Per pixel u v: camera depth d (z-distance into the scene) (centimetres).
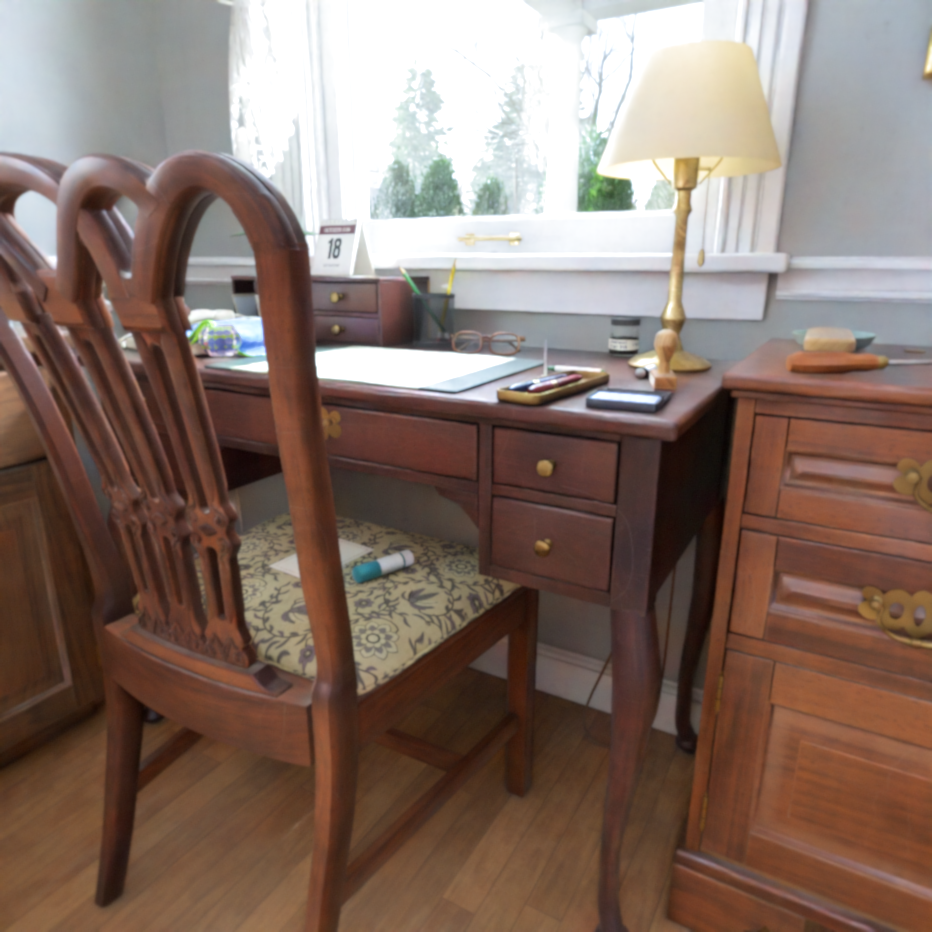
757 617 82.8
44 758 131.2
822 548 77.2
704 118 86.8
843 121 100.5
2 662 117.1
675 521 88.6
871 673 77.9
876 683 77.9
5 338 80.7
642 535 77.0
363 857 88.9
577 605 143.6
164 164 51.6
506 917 99.6
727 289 112.6
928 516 71.2
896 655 76.1
